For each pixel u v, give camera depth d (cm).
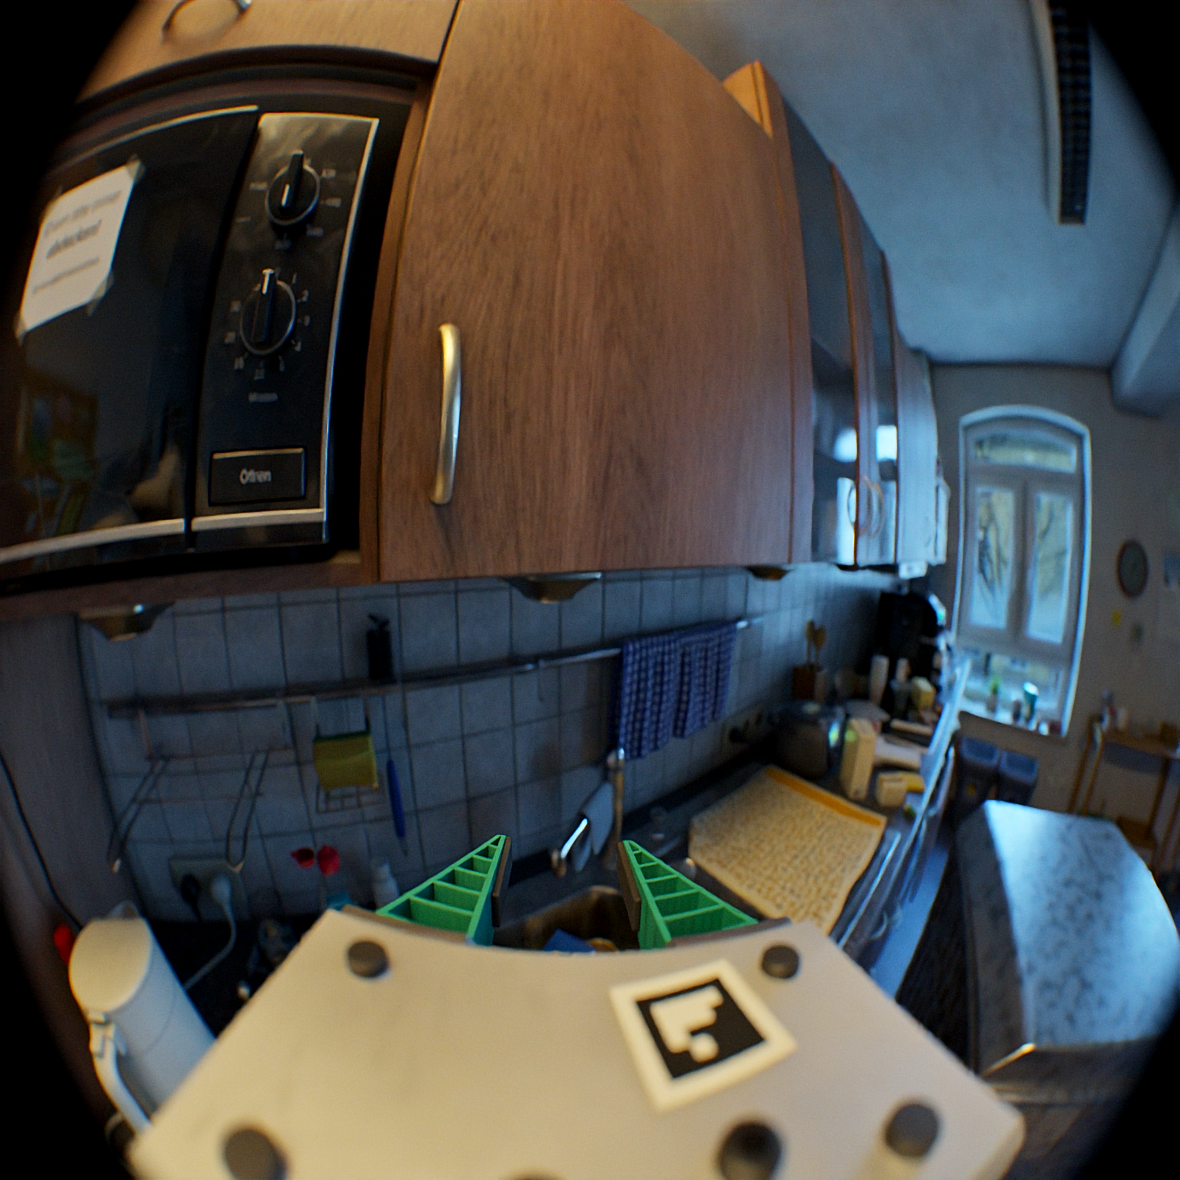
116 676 27.3
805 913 60.5
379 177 31.7
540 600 44.1
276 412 19.3
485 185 28.0
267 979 34.8
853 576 165.8
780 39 59.2
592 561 39.5
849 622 168.0
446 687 64.3
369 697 56.4
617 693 85.0
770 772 106.8
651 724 86.9
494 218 29.2
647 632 89.8
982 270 107.2
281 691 44.6
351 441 50.6
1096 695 117.0
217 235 13.2
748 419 52.3
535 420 34.3
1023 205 61.0
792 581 127.6
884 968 123.2
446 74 23.1
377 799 57.8
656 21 62.4
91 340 7.7
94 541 10.2
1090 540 122.3
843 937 52.9
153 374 12.2
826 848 75.9
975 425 207.1
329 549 41.0
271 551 39.1
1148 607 79.2
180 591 18.8
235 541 18.4
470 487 31.6
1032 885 41.3
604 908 70.8
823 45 55.7
